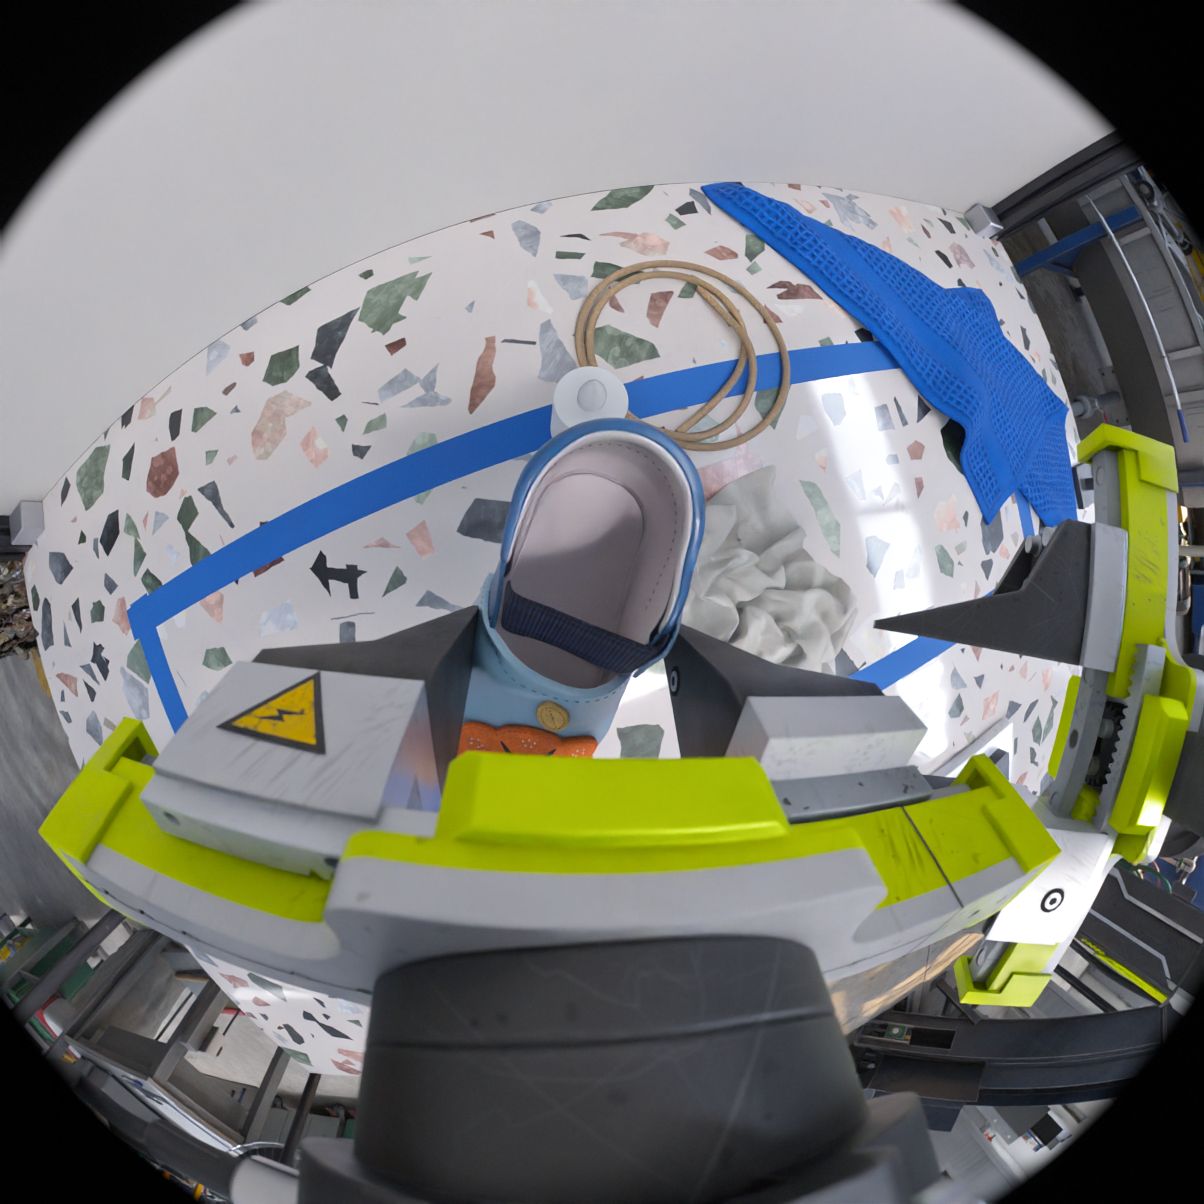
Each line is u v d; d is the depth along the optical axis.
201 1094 0.404
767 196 0.296
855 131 0.206
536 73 0.140
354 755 0.053
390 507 0.294
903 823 0.064
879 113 0.174
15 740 0.862
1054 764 0.099
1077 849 0.064
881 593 0.345
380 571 0.297
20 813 0.874
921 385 0.322
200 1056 1.126
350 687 0.065
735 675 0.088
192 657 0.282
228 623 0.285
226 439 0.269
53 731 0.915
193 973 0.890
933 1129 0.917
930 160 0.226
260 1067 1.172
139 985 0.730
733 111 0.194
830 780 0.072
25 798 0.883
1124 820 0.053
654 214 0.289
